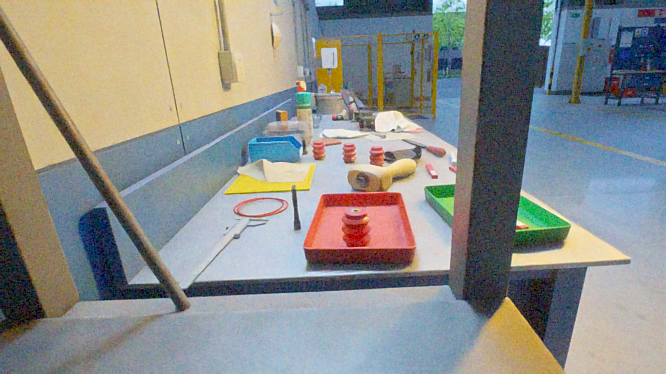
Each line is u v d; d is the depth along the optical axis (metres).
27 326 0.284
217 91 0.978
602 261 0.481
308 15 4.738
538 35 0.227
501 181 0.260
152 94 0.629
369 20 11.615
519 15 0.223
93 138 0.470
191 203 0.702
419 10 12.162
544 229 0.521
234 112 1.131
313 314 0.284
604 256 0.491
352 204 0.720
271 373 0.229
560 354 0.586
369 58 9.531
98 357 0.248
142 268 0.519
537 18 0.223
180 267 0.519
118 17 0.536
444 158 1.075
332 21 11.609
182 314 0.292
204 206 0.767
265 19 1.721
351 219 0.523
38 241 0.292
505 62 0.232
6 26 0.235
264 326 0.273
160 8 0.671
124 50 0.549
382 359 0.236
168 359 0.244
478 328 0.260
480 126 0.246
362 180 0.770
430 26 11.699
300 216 0.687
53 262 0.306
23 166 0.281
